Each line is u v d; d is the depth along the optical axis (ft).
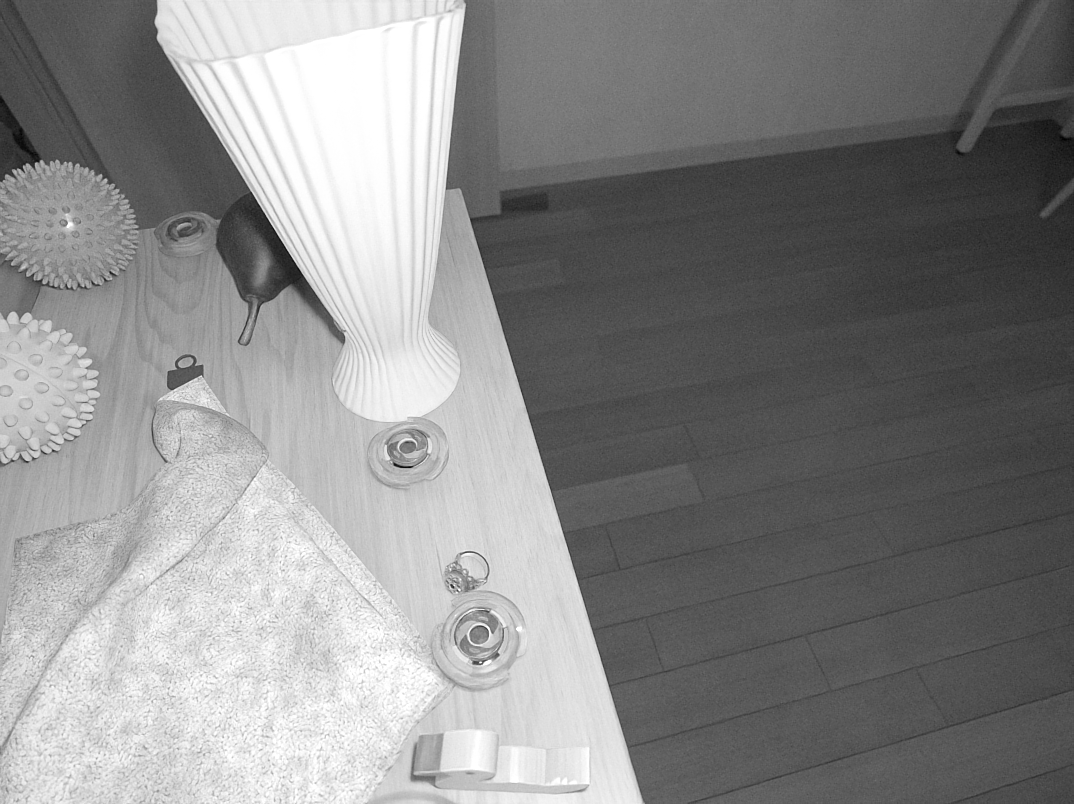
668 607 3.703
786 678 3.488
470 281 1.708
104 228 1.514
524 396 4.567
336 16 1.078
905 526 4.033
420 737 0.940
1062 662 3.567
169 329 1.588
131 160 4.590
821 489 4.176
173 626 1.154
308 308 1.639
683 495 4.129
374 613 1.126
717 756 3.261
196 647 1.133
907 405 4.589
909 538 3.986
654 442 4.362
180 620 1.161
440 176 1.076
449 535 1.284
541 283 5.241
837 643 3.603
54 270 1.525
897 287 5.299
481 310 1.647
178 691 1.091
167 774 1.021
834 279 5.340
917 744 3.312
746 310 5.109
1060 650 3.606
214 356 1.540
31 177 1.481
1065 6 5.882
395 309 1.226
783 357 4.830
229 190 4.932
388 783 1.032
